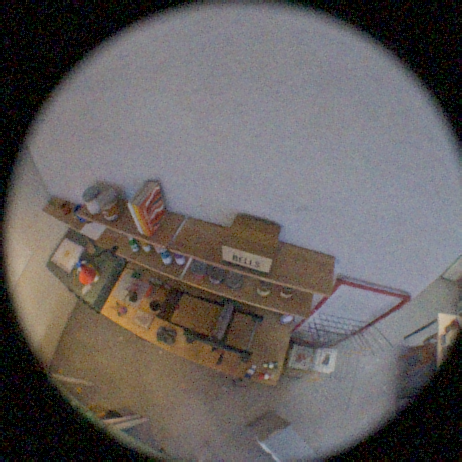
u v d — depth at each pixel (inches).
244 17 12.93
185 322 52.08
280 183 29.28
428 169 18.24
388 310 43.25
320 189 27.74
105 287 62.21
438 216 21.87
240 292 44.63
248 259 32.21
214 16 13.21
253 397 68.10
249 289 45.12
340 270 39.27
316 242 35.72
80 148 34.99
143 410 59.28
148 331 56.26
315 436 54.01
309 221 32.76
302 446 35.63
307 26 12.18
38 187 52.17
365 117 18.02
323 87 17.40
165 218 40.69
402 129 16.73
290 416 61.90
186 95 22.57
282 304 43.16
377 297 42.33
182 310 54.12
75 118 28.49
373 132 18.90
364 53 12.24
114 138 30.91
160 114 25.59
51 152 38.94
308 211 31.35
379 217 27.18
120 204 40.42
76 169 41.25
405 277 34.17
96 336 77.16
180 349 53.94
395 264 32.72
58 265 62.15
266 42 15.10
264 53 16.26
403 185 21.82
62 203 51.34
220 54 17.36
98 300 58.96
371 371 71.24
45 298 63.03
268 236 32.83
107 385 63.12
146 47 17.13
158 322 58.42
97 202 39.56
